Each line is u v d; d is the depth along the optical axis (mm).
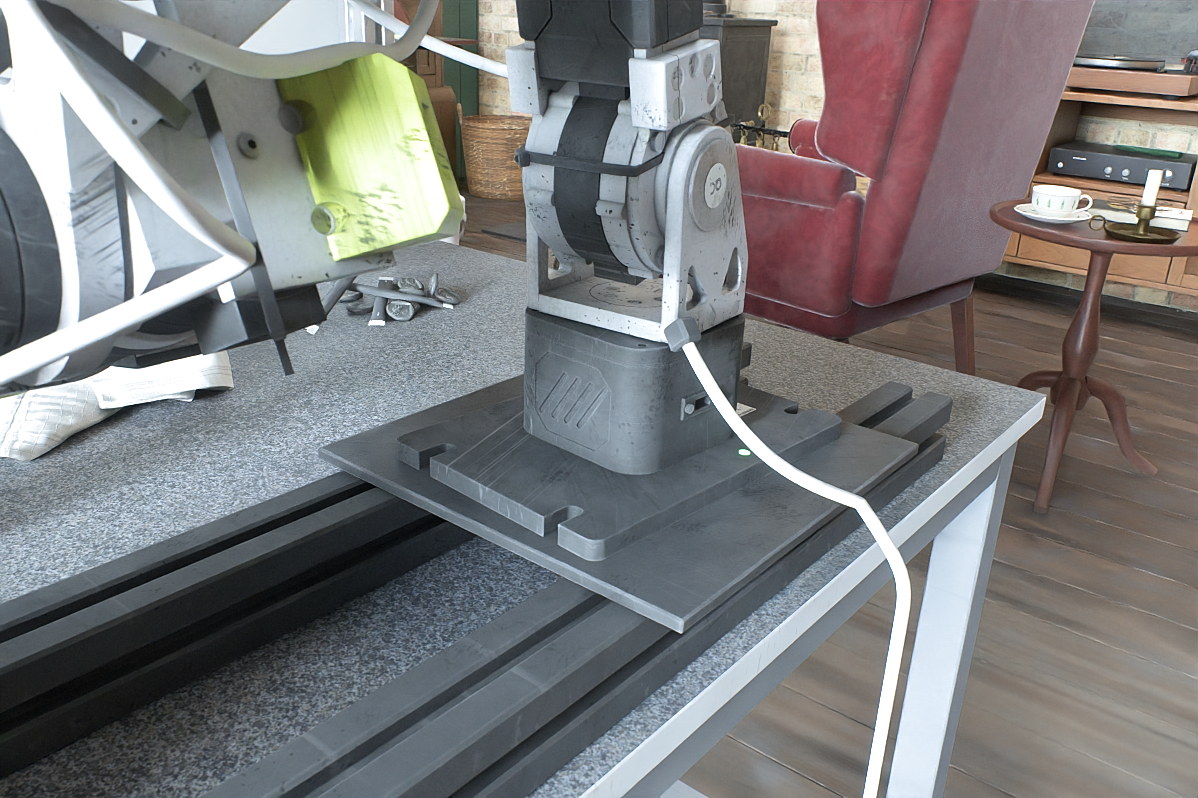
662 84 364
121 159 176
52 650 331
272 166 241
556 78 393
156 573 382
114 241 212
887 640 1639
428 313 819
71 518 490
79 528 481
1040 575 1849
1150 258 3173
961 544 723
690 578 375
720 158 405
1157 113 3436
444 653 337
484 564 466
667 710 376
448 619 424
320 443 580
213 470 543
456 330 781
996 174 2309
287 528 409
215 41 207
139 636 355
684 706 378
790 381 706
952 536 726
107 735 352
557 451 452
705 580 374
